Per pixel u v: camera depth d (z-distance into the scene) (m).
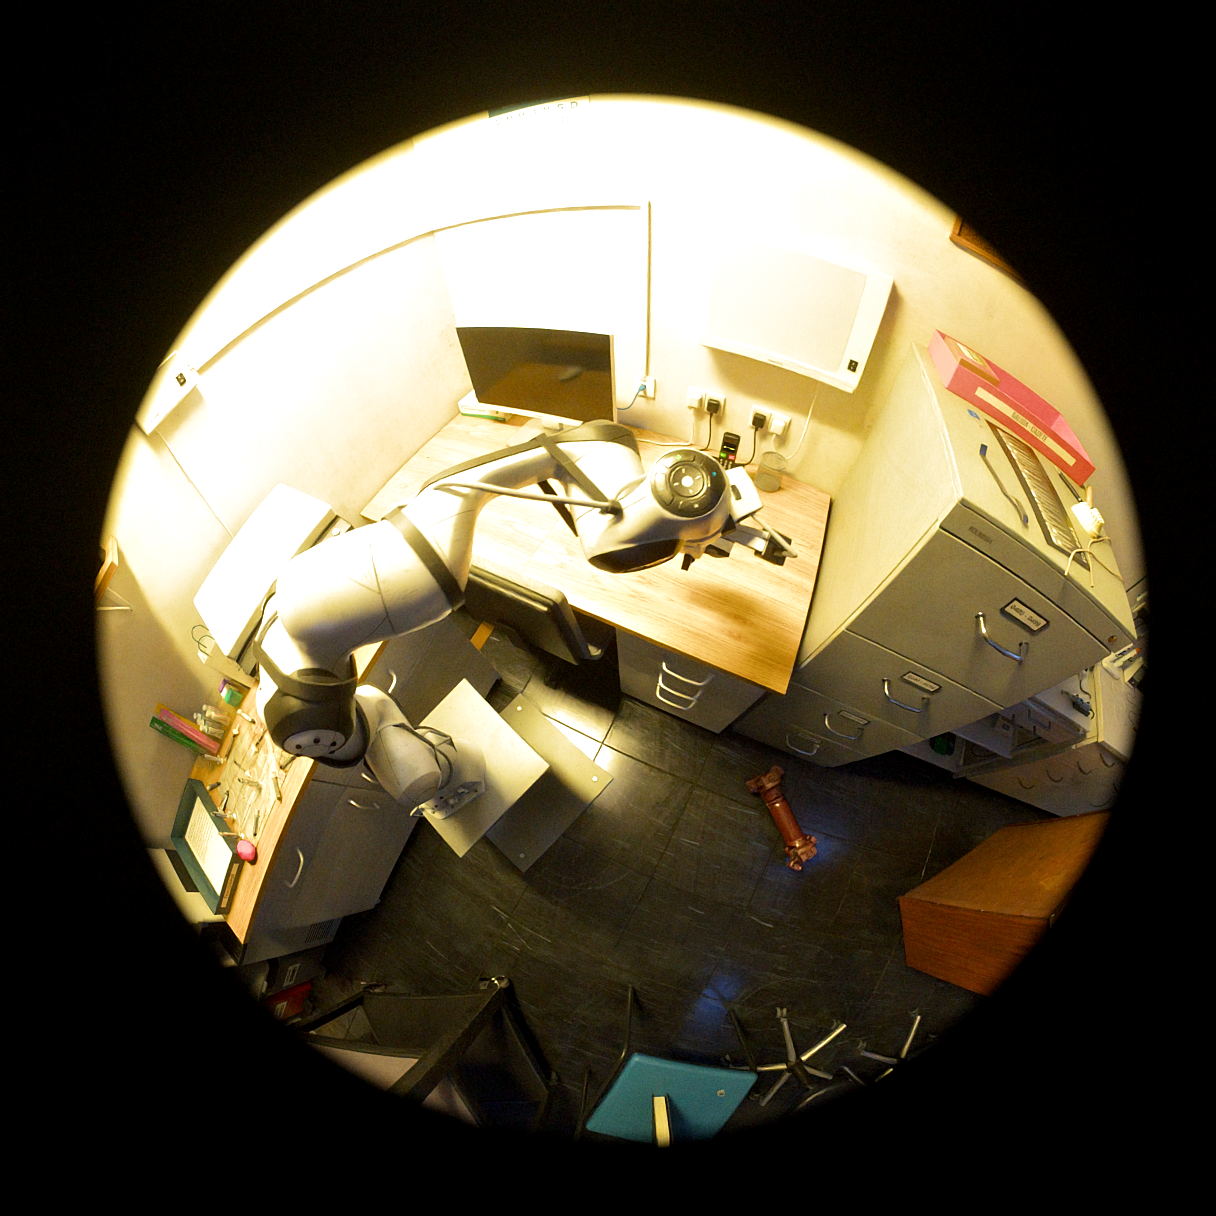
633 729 1.522
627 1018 0.822
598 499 0.383
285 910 0.631
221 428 0.533
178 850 0.481
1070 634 0.334
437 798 0.787
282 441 0.729
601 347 0.823
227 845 0.523
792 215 0.469
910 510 0.482
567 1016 0.977
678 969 1.075
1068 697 0.628
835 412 0.862
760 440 1.068
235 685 0.768
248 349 0.491
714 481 0.341
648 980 1.057
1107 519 0.485
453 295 0.967
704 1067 0.583
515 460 0.363
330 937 1.007
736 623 0.892
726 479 0.350
